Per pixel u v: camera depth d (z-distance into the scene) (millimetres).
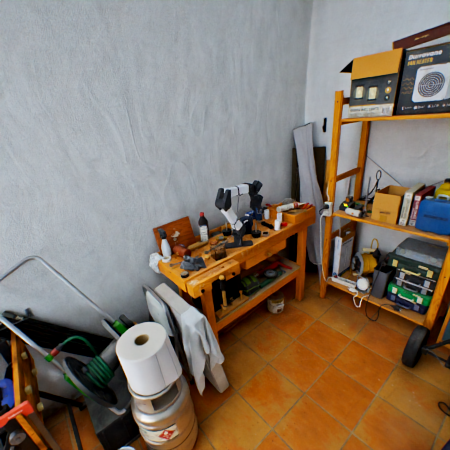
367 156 2223
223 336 2223
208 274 1558
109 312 1813
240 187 1683
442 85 1399
